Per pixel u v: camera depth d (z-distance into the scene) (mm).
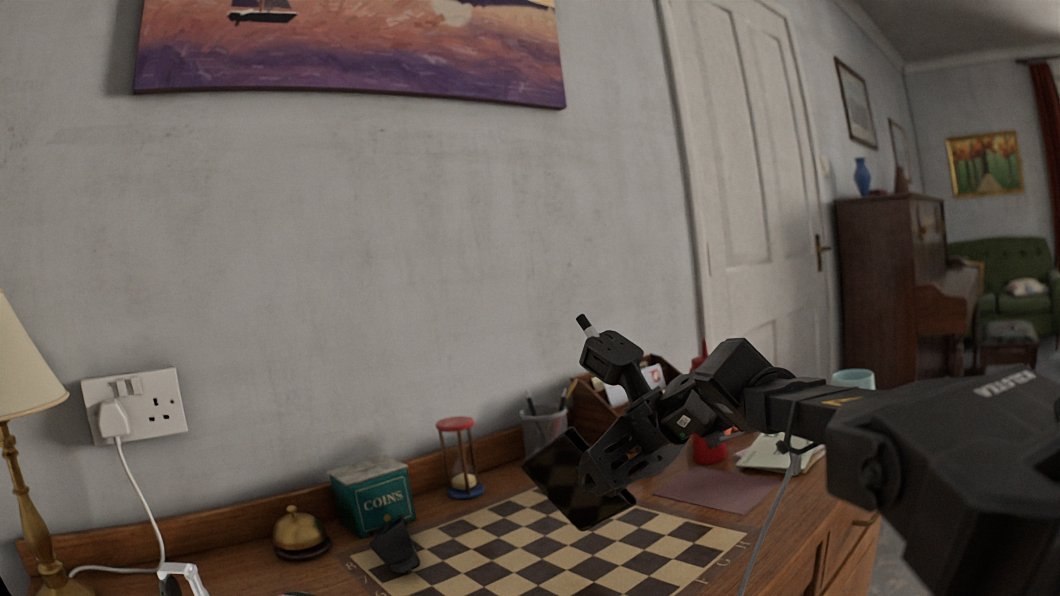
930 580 108
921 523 118
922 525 117
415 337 893
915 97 4079
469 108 980
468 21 953
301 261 771
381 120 864
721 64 1615
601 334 537
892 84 3663
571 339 1119
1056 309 2684
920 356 2124
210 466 652
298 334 763
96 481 527
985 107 3527
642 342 1265
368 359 835
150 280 616
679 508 707
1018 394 137
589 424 1030
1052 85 2836
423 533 706
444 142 943
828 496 640
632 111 1285
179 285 645
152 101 612
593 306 1164
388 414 851
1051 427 106
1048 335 2757
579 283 1140
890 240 1958
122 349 581
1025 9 2343
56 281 516
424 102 919
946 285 2068
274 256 743
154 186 621
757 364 353
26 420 462
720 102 1585
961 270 2544
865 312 2074
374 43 828
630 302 1242
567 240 1123
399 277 879
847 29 2830
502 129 1028
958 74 3677
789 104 1978
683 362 1370
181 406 609
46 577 358
